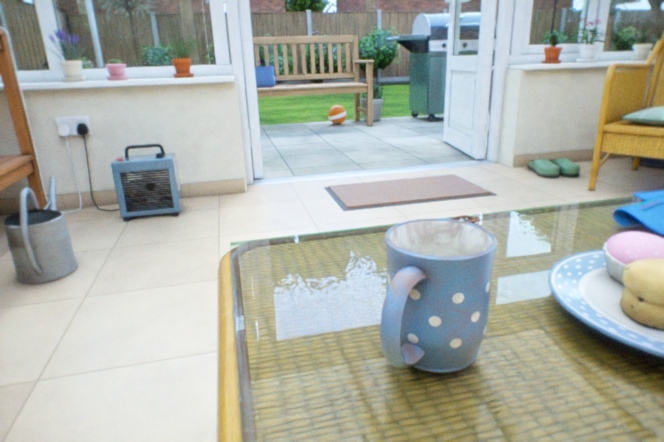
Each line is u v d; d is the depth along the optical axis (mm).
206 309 1305
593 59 2674
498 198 2225
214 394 970
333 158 3239
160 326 1228
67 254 1539
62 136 2184
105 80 2229
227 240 1807
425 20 4609
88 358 1103
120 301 1365
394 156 3241
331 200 2277
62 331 1219
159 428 884
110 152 2257
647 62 2433
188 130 2311
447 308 318
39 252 1465
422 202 2193
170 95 2240
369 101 4602
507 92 2788
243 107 2483
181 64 2180
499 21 2720
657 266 387
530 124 2764
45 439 866
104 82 2115
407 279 300
